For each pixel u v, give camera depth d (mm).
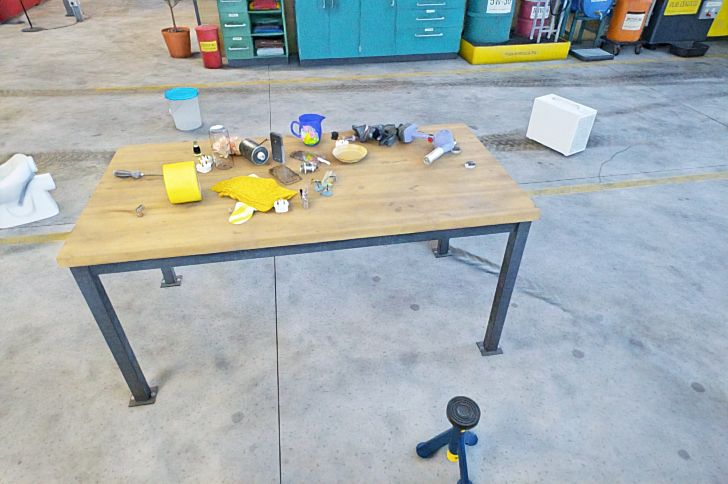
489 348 2096
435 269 2580
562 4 6038
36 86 4938
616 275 2545
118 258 1460
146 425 1827
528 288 2459
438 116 4346
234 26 5240
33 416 1861
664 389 1966
